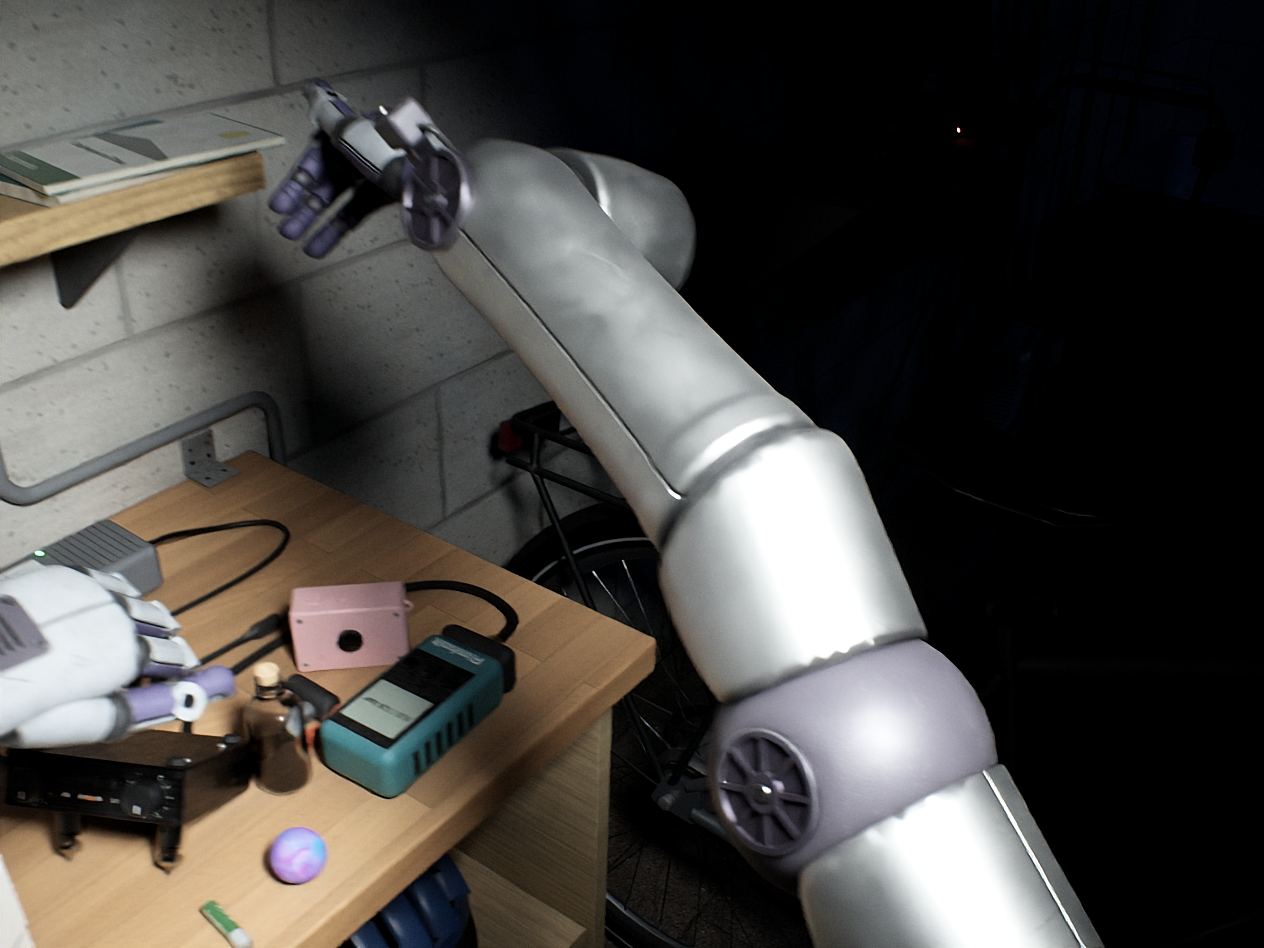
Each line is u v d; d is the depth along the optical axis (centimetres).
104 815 69.4
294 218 70.6
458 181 48.0
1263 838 107.5
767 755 35.9
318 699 86.0
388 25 119.7
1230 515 253.1
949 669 37.5
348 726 80.1
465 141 135.2
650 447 40.7
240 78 107.1
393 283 133.3
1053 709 217.2
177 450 115.5
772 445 38.6
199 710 55.0
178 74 101.6
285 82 111.6
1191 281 320.5
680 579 39.1
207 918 70.9
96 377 105.0
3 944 63.3
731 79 178.8
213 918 69.9
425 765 81.6
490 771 83.4
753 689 37.0
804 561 37.2
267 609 98.8
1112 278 326.7
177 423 112.9
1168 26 419.4
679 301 44.8
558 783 107.9
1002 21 269.5
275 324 120.8
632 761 202.1
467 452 155.0
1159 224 313.9
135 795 67.9
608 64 152.5
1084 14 323.7
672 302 44.3
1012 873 33.7
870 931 33.7
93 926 69.7
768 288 212.4
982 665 127.9
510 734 86.8
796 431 40.4
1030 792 124.0
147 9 96.8
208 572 103.0
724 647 37.7
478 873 121.0
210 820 78.0
